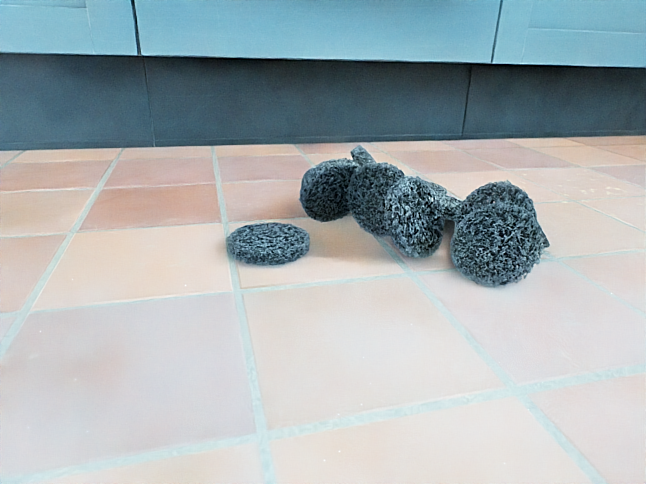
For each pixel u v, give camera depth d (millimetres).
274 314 338
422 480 215
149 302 348
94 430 235
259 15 713
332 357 295
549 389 276
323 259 424
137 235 460
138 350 295
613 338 324
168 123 802
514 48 841
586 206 592
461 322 337
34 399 253
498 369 291
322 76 837
